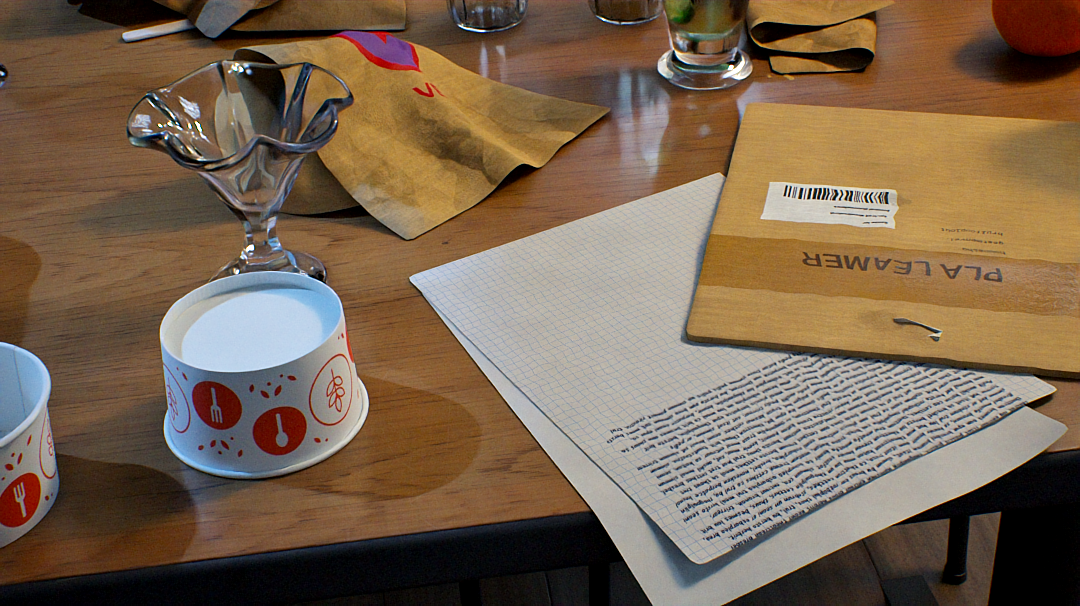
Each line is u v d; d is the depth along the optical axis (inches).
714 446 29.49
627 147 39.82
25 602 27.23
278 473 29.28
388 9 47.51
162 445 30.25
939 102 41.27
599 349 32.31
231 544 27.79
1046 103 40.99
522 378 31.56
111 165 40.07
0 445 26.82
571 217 36.97
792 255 34.55
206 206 38.08
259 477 29.25
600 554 28.57
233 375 28.37
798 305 33.11
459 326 33.22
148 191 38.83
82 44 46.62
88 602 27.43
